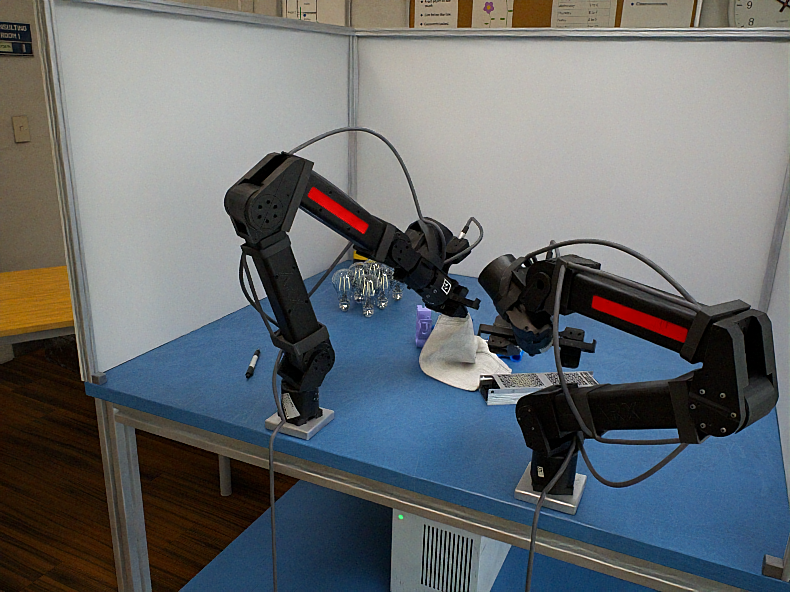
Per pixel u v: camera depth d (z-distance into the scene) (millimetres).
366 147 2004
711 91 1584
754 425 1161
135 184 1292
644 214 1722
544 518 914
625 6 2185
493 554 1588
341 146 1972
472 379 1301
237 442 1139
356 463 1028
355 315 1633
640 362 1407
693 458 1054
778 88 1526
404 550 1553
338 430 1107
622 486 795
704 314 702
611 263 1790
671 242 1712
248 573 1653
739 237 1643
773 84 1528
